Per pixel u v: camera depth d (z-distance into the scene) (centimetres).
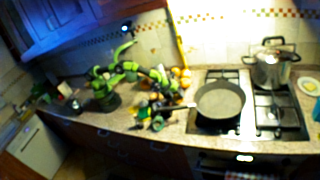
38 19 81.8
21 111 152.4
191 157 74.1
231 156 60.3
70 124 130.7
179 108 68.7
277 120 56.1
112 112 97.8
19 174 120.7
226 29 79.1
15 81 161.2
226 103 68.3
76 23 73.9
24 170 127.9
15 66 159.6
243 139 56.5
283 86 63.0
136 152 106.6
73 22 74.1
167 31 94.2
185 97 88.2
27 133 137.9
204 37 88.0
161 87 77.6
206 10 75.9
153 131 75.7
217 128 61.9
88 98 118.6
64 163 184.9
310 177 55.5
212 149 59.7
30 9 77.2
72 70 168.2
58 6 68.9
